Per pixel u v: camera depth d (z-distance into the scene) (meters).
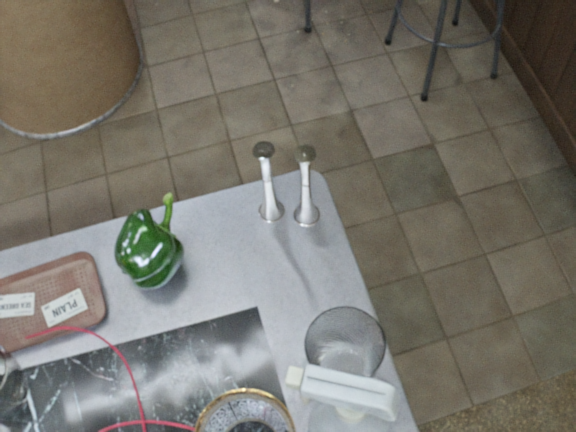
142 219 0.789
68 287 0.841
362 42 2.313
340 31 2.342
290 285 0.835
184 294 0.834
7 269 0.858
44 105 2.021
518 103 2.163
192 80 2.255
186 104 2.205
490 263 1.888
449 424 1.669
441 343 1.778
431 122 2.134
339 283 0.833
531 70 2.116
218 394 0.769
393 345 1.782
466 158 2.062
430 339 1.785
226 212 0.888
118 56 2.088
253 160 2.086
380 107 2.170
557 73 1.969
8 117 2.108
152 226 0.789
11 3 1.656
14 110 2.049
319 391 0.544
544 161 2.048
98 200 2.038
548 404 1.679
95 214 2.014
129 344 0.802
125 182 2.065
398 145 2.095
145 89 2.245
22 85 1.930
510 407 1.682
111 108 2.188
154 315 0.821
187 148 2.118
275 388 0.771
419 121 2.137
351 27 2.350
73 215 2.015
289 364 0.785
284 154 2.092
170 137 2.142
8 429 0.752
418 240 1.931
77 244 0.873
